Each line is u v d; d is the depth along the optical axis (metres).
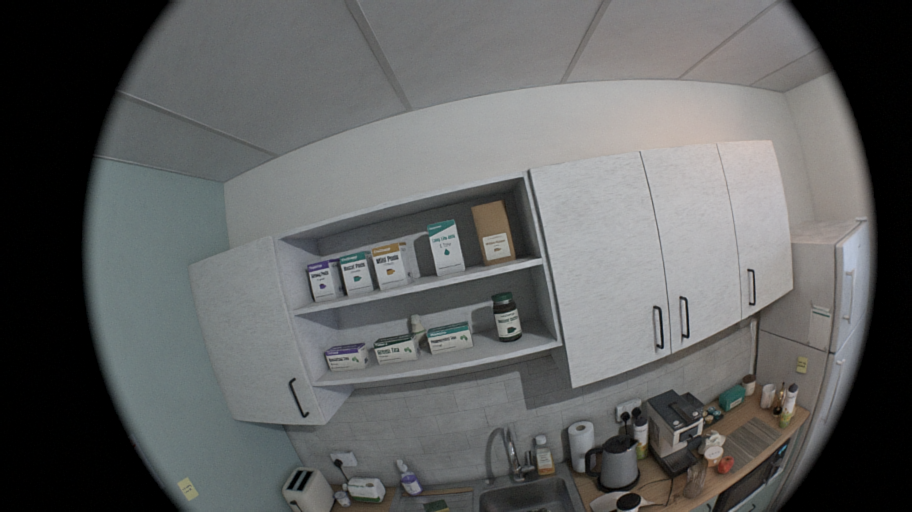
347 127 1.198
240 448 0.882
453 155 1.226
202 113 0.634
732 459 0.733
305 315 1.006
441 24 0.693
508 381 1.243
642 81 1.216
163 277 0.751
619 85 1.217
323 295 1.035
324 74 0.765
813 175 1.164
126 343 0.473
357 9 0.537
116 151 0.438
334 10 0.514
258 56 0.548
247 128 0.869
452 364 0.936
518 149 1.225
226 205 1.227
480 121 1.222
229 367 0.917
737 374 1.249
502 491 1.165
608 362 0.916
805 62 0.692
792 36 0.531
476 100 1.219
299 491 0.946
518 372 1.241
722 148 0.897
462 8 0.639
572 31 0.808
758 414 0.935
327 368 1.052
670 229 0.905
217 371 0.918
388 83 0.947
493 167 1.227
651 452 1.101
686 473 0.862
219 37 0.400
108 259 0.448
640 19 0.721
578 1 0.646
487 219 1.062
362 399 1.245
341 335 1.235
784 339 0.987
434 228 1.082
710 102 1.217
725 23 0.642
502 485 1.183
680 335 0.915
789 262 0.910
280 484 1.008
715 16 0.617
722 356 1.245
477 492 1.160
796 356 0.878
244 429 0.966
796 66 0.779
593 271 0.908
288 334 0.913
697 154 0.898
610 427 1.251
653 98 1.218
